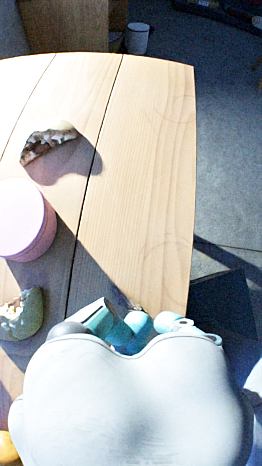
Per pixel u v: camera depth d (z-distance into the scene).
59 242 0.295
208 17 1.771
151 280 0.295
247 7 1.579
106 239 0.301
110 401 0.053
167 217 0.314
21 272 0.283
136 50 1.359
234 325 0.779
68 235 0.298
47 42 0.838
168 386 0.062
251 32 1.768
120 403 0.054
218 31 1.677
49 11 0.625
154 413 0.054
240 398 0.061
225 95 1.393
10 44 0.690
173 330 0.195
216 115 1.334
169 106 0.356
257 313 1.094
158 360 0.070
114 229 0.305
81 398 0.053
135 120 0.343
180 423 0.052
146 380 0.066
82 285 0.287
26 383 0.063
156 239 0.306
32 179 0.310
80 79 0.357
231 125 1.328
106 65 0.371
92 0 0.588
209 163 1.244
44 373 0.062
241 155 1.282
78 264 0.292
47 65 0.364
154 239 0.306
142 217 0.311
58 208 0.304
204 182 1.215
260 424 0.165
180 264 0.302
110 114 0.342
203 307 0.785
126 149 0.330
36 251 0.263
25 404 0.056
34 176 0.311
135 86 0.361
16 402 0.076
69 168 0.317
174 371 0.064
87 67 0.366
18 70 0.358
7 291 0.276
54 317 0.275
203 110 1.332
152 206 0.315
